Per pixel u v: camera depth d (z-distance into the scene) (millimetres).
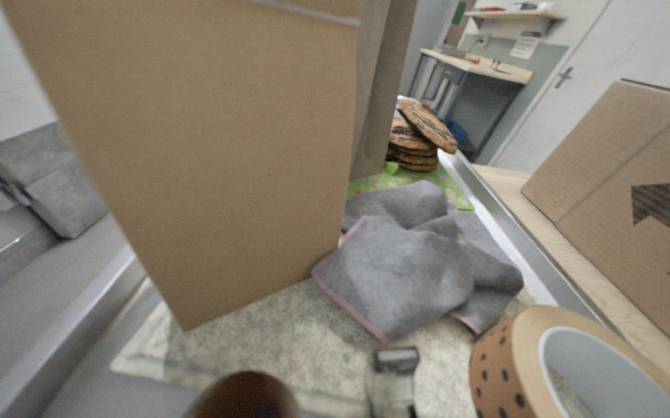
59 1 63
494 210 325
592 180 333
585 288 282
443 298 188
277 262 160
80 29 67
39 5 62
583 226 337
